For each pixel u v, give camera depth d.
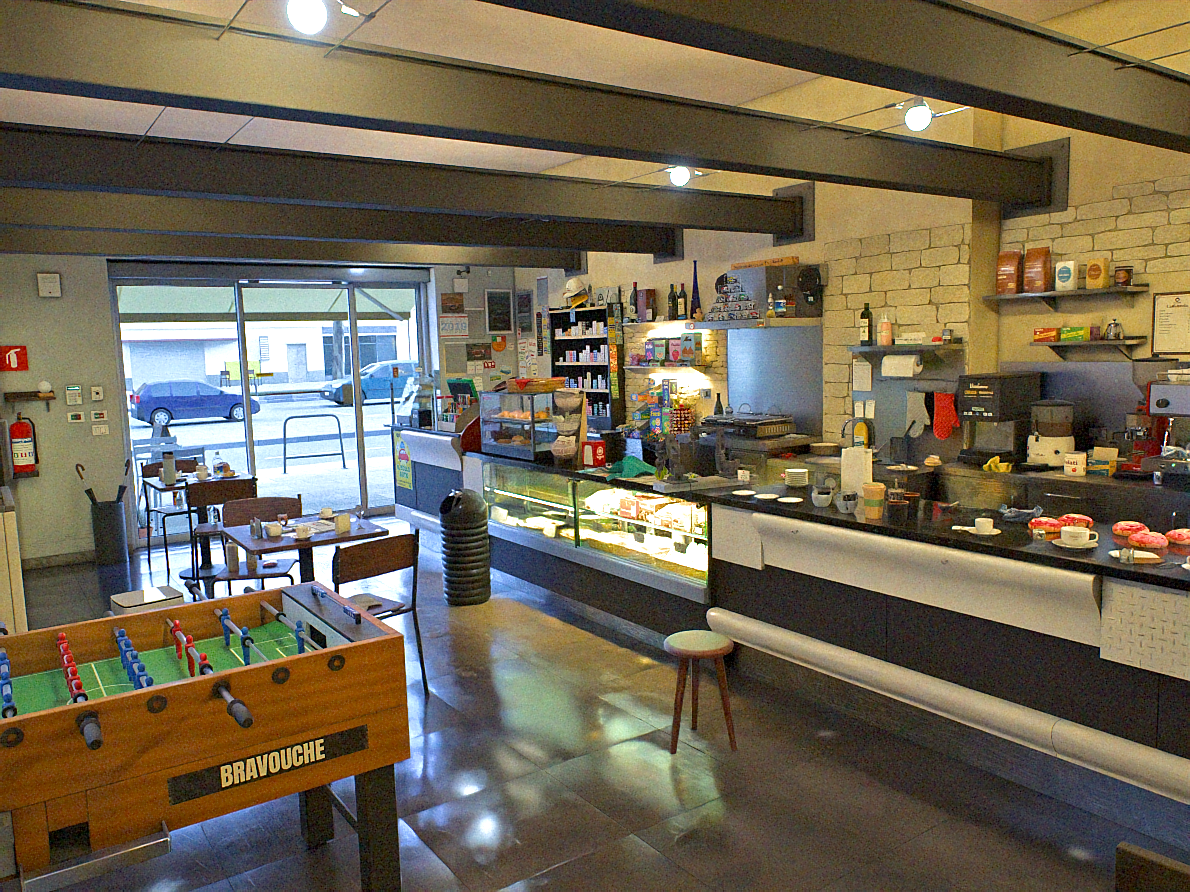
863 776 3.443
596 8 2.007
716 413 6.897
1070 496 4.559
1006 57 2.815
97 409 7.530
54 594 6.514
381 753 2.467
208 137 7.244
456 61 3.029
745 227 6.037
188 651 2.503
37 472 7.147
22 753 1.978
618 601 5.188
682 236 7.387
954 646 3.410
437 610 5.816
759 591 4.252
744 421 6.273
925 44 2.582
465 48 5.294
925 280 5.567
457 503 6.109
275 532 4.629
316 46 2.775
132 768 2.108
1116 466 4.735
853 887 2.750
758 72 5.948
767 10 2.222
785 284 6.403
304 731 2.340
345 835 3.137
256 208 5.572
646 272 7.833
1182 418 4.433
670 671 4.606
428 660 4.882
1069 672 3.052
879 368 5.894
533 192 5.085
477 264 8.019
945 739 3.592
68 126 6.772
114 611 5.091
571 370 8.756
